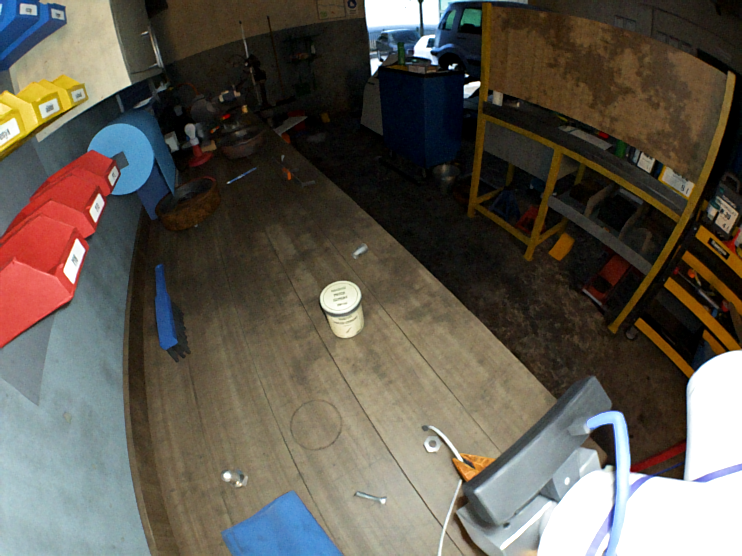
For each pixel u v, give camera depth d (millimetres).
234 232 854
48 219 224
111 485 268
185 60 2892
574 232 2053
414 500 360
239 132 1294
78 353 350
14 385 174
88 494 212
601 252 1877
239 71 3386
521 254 1939
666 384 1121
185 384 514
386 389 491
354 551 311
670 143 802
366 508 357
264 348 566
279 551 305
